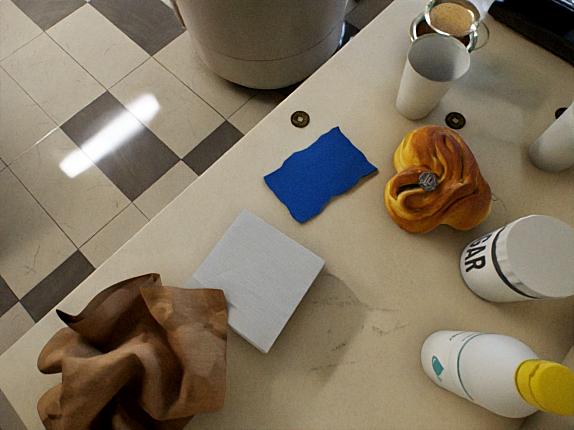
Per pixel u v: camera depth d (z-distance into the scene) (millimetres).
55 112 1572
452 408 352
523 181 435
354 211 427
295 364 370
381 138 460
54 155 1496
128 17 1759
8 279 1317
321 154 449
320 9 1184
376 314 385
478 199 383
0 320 1267
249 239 378
